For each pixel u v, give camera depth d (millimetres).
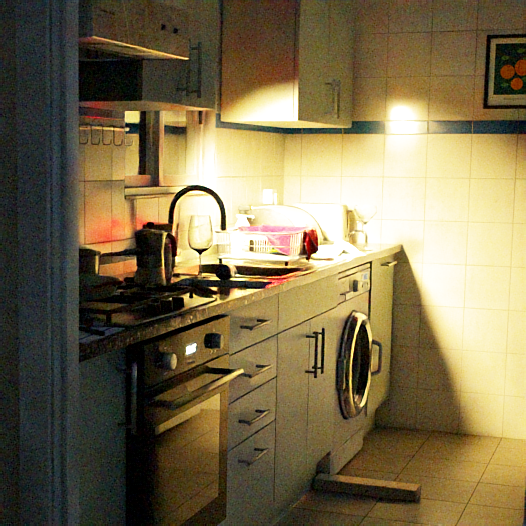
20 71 2019
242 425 3490
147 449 2699
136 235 3384
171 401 2694
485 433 5468
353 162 5544
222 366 3158
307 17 4692
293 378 3985
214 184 4771
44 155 2022
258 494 3688
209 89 3700
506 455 5105
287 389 3924
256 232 4282
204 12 3616
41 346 2073
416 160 5429
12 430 2131
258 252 4628
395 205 5494
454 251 5416
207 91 3684
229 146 4912
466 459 5030
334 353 4512
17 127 2036
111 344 2505
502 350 5389
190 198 4526
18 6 2005
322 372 4193
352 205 5572
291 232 4501
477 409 5468
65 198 2060
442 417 5536
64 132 2044
